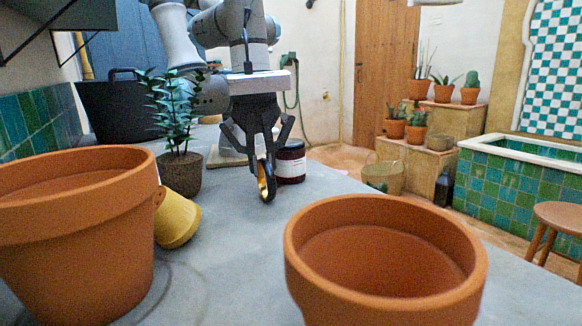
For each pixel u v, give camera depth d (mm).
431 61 2704
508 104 2161
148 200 289
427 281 233
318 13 3484
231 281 330
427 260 234
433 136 2362
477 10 2280
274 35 605
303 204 499
